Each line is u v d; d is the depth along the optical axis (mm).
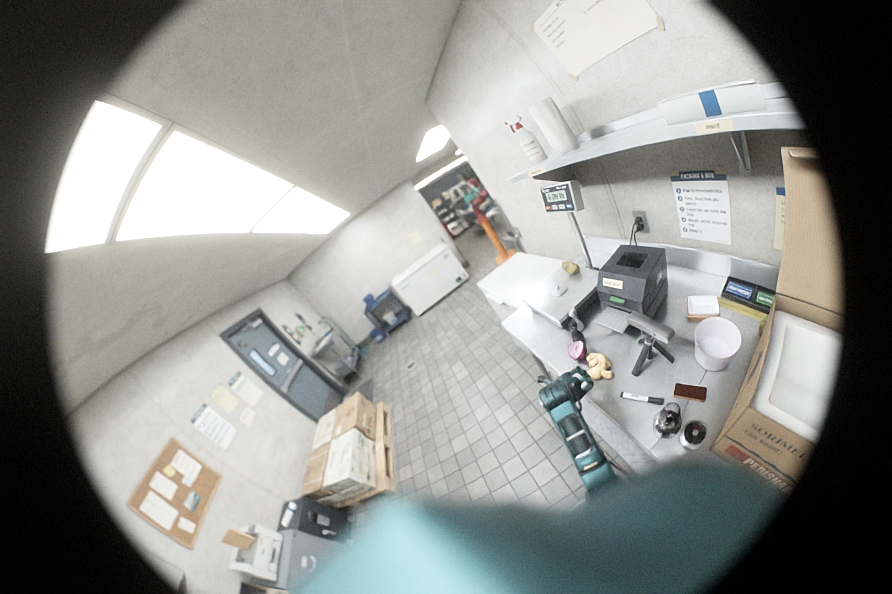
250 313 2549
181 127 263
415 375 2856
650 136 294
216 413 1248
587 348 707
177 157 336
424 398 2371
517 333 1027
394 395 2743
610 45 279
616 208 806
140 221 331
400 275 4433
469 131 1336
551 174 865
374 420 2243
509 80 728
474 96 997
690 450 240
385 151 2056
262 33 211
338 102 841
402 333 4280
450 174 8254
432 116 1828
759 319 239
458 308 3707
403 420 2244
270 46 278
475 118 1168
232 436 1255
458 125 1374
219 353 1690
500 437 1470
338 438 1824
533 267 1530
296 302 3990
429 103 1395
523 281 1466
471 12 468
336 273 4437
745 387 168
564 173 878
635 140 338
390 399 2717
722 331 323
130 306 470
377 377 3418
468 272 4803
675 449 272
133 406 482
